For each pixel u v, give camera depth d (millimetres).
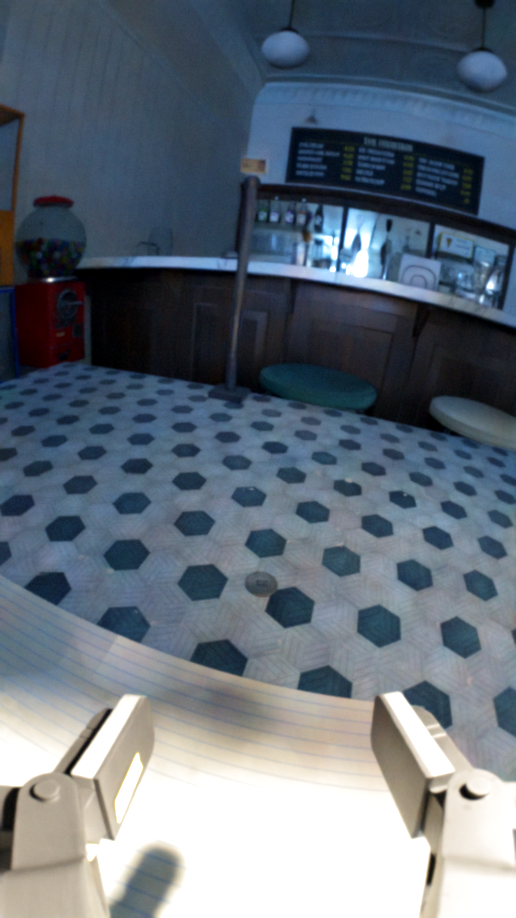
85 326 1564
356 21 1352
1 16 485
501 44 1159
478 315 959
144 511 298
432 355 1240
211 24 1424
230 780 114
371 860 79
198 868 75
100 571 226
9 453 346
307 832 93
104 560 236
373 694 162
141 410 510
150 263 1171
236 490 348
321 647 193
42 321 989
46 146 938
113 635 180
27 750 104
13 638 158
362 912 60
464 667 175
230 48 1736
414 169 2489
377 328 1258
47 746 109
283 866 79
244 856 82
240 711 149
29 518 259
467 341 1175
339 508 339
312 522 314
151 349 1540
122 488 324
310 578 249
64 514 274
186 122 1735
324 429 524
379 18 1277
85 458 364
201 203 2322
